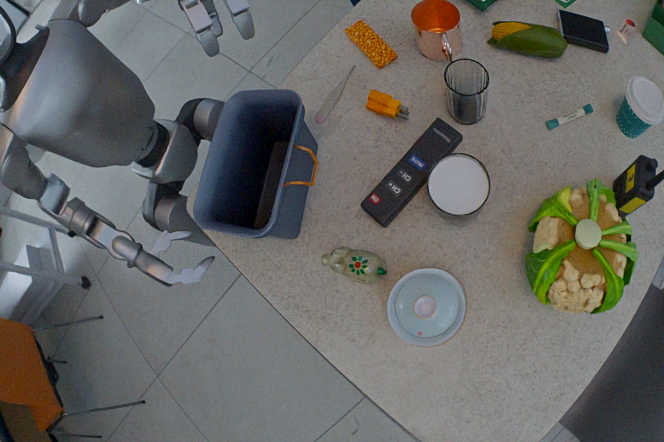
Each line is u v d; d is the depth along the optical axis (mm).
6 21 325
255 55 1738
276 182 647
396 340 523
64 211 602
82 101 486
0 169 408
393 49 645
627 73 479
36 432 1495
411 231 557
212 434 1329
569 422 595
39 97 422
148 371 1502
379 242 569
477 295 501
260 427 1279
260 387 1322
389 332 530
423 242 547
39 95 421
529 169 517
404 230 561
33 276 1397
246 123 587
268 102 546
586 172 481
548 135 516
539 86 538
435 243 541
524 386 440
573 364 421
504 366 460
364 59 659
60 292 1845
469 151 556
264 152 642
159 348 1510
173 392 1435
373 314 544
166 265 660
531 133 527
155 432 1415
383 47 635
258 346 1367
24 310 1608
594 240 359
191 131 794
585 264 360
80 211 621
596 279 339
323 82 673
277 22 1756
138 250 656
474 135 559
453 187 452
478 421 449
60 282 1570
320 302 575
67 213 603
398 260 553
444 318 437
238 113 566
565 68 527
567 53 530
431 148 553
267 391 1310
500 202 522
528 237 495
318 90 672
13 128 407
